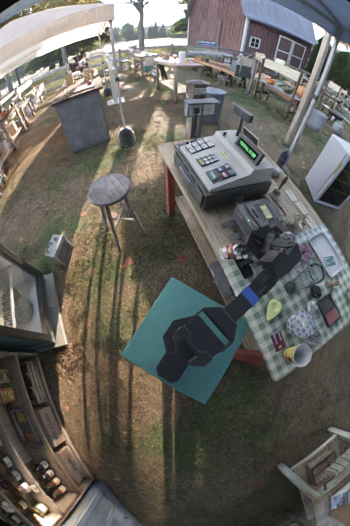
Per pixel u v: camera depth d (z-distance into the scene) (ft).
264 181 2.956
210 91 6.683
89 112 5.857
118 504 2.138
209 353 1.235
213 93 6.662
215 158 2.851
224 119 8.950
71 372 4.088
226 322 1.295
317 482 1.875
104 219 5.080
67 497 1.433
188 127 3.910
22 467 1.168
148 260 5.361
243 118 2.546
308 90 4.918
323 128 10.798
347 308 2.517
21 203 6.208
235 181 2.719
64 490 1.603
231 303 1.352
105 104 9.949
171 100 9.902
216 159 2.841
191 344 1.249
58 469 2.032
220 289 4.386
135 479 2.892
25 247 5.415
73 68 10.172
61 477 1.914
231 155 2.857
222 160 2.854
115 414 3.762
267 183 2.973
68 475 2.035
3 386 2.734
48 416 3.143
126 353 2.510
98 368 4.212
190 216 5.253
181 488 2.820
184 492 2.727
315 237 3.009
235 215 2.804
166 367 2.310
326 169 5.569
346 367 4.210
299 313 2.216
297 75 6.546
